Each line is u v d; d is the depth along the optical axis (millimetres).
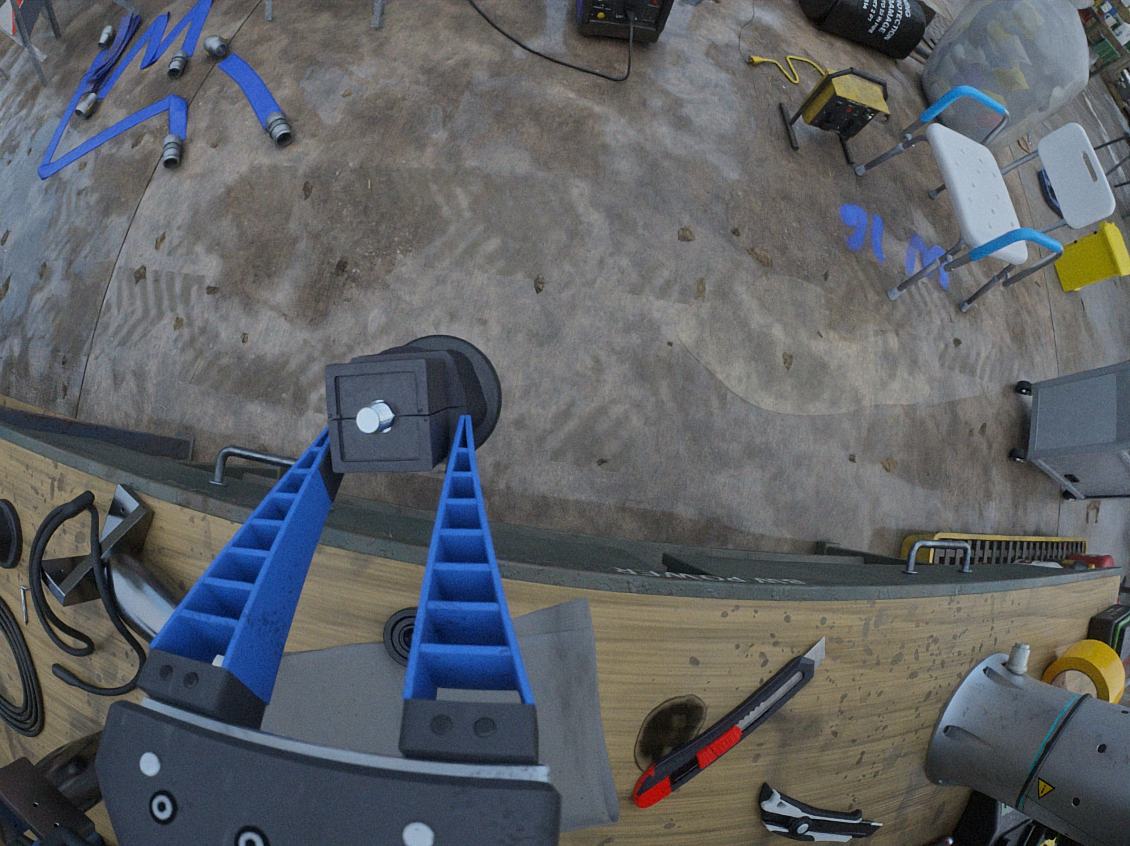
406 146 1244
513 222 1252
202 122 1172
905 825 304
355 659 273
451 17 1330
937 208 1501
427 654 103
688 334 1271
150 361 1072
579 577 303
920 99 1611
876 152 1487
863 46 1607
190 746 66
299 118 1216
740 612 311
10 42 1034
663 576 316
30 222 1026
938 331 1409
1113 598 383
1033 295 1554
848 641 318
